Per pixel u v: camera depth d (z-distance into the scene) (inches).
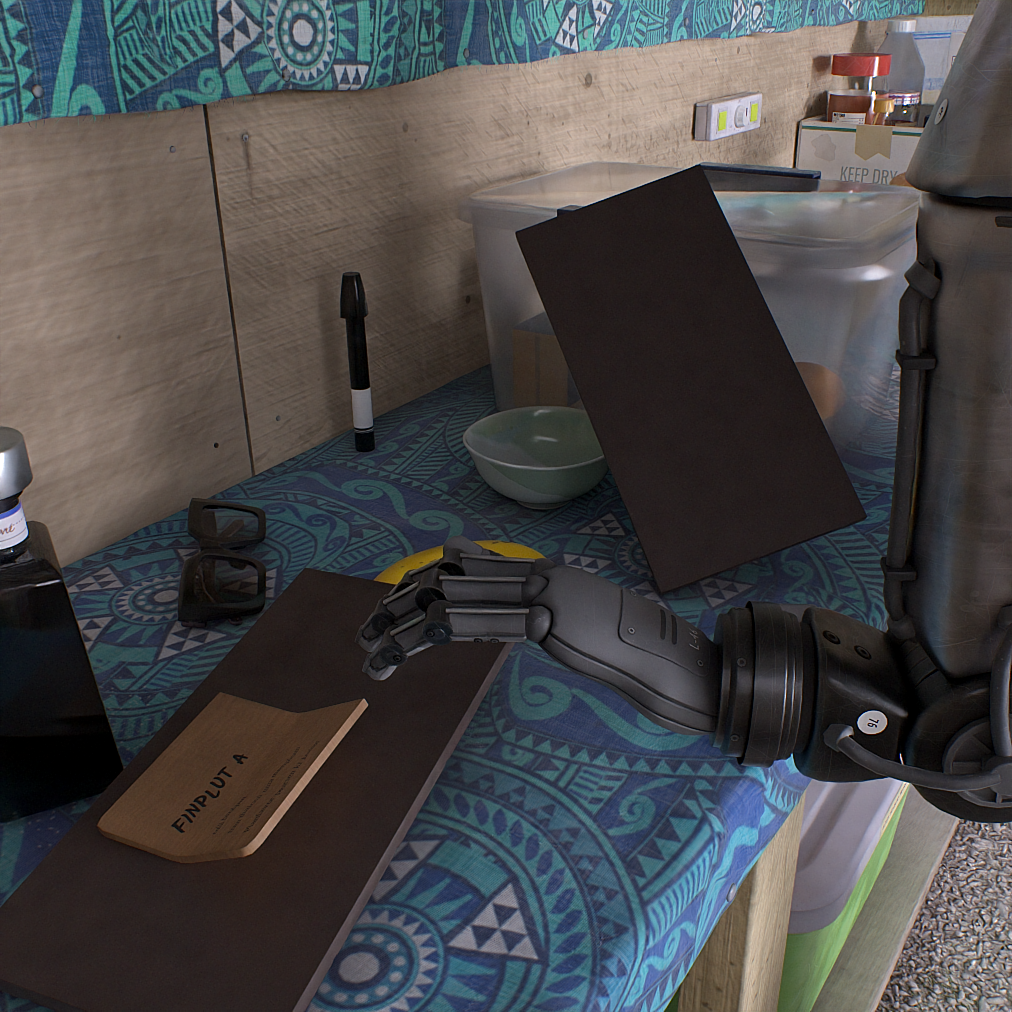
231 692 21.74
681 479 27.84
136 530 31.18
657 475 27.93
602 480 33.74
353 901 17.31
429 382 41.07
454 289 40.98
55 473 28.50
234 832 17.72
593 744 22.25
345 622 23.47
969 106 12.58
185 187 29.76
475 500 32.61
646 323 29.10
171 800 19.14
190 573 27.06
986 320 13.28
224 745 20.23
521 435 33.77
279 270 33.35
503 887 18.81
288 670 22.22
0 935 17.14
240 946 16.72
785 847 28.16
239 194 31.35
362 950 17.64
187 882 17.81
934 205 13.38
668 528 27.53
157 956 16.66
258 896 17.50
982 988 55.86
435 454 35.79
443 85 37.66
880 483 33.21
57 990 16.25
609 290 29.46
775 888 28.33
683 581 27.13
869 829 44.17
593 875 19.03
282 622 23.59
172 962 16.55
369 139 35.26
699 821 20.11
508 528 30.88
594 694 23.76
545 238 30.07
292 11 28.94
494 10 35.94
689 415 28.29
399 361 39.27
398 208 37.24
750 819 21.30
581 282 29.60
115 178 27.90
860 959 53.87
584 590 16.96
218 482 33.38
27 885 17.94
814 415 27.97
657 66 49.74
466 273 41.37
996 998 55.22
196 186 30.06
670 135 52.38
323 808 19.01
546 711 23.26
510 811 20.50
